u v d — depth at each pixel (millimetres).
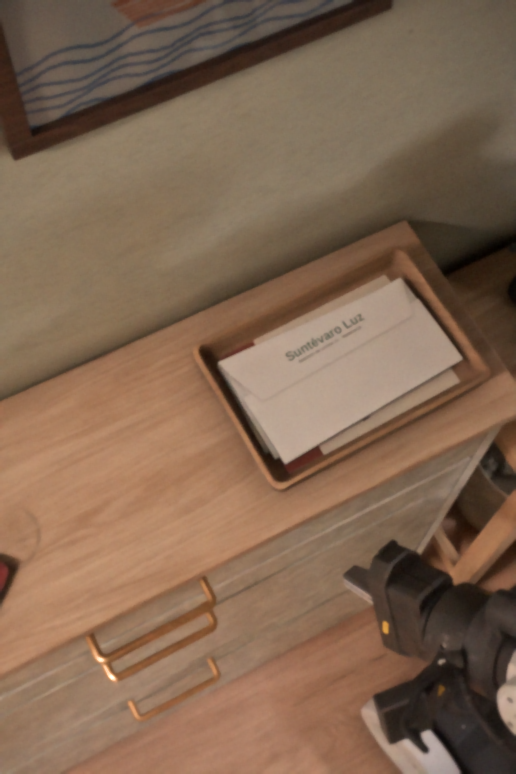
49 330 1020
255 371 1080
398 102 977
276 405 1067
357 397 1074
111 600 1006
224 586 1179
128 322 1084
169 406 1089
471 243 1352
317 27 801
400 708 899
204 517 1041
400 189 1127
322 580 1429
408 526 1397
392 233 1181
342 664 1938
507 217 1337
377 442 1077
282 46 799
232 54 785
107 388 1096
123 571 1017
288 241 1103
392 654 1948
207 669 1593
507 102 1080
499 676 921
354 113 956
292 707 1905
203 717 1895
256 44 789
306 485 1057
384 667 1938
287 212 1050
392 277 1152
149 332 1126
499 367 1115
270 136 921
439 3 879
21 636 990
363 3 807
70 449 1067
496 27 952
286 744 1880
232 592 1226
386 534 1370
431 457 1078
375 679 1929
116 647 1174
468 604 953
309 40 809
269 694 1914
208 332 1125
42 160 800
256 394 1070
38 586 1010
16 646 987
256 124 896
